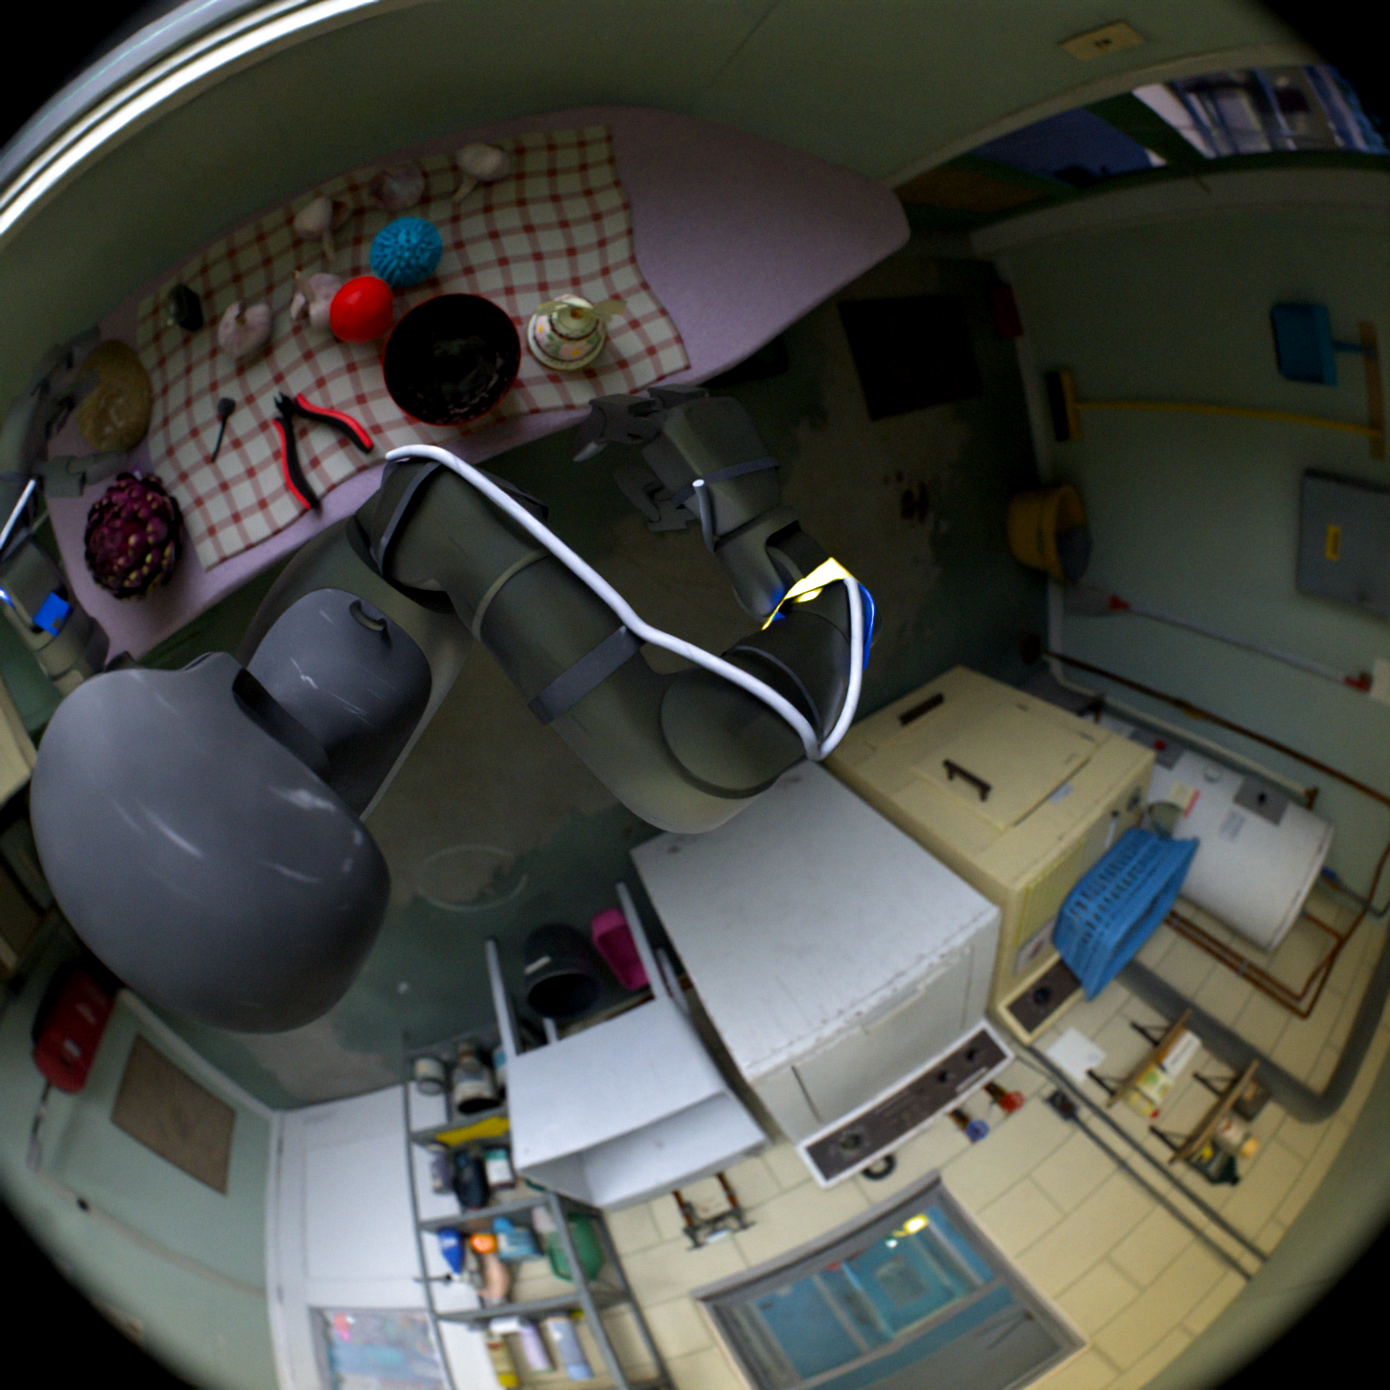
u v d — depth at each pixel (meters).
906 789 1.501
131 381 0.264
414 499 0.237
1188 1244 0.419
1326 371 0.604
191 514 0.355
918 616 1.879
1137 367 1.280
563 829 1.602
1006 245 1.364
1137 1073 0.890
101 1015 0.757
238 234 0.274
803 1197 1.080
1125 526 1.644
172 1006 0.086
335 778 0.227
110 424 0.259
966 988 1.132
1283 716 1.188
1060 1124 0.991
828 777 1.710
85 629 0.221
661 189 0.426
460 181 0.351
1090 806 1.178
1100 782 1.230
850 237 0.514
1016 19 0.214
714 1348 0.656
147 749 0.093
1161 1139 0.766
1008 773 1.366
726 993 1.115
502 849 1.544
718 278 0.483
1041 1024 1.205
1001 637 2.104
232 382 0.334
